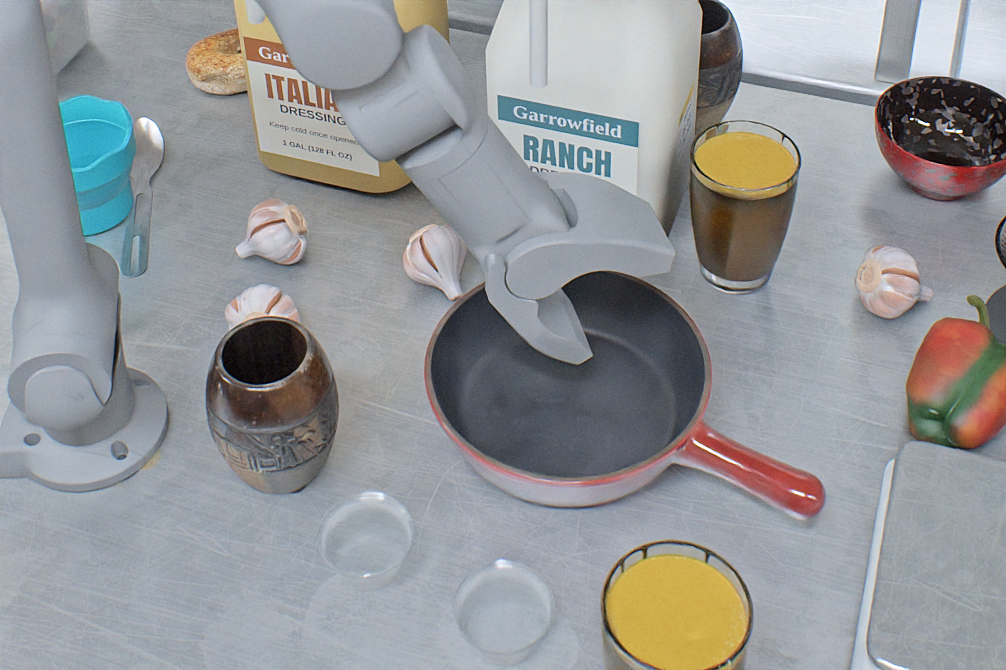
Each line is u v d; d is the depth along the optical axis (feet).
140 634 3.032
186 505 3.288
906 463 3.121
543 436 3.394
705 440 3.191
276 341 3.293
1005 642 2.780
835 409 3.450
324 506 3.274
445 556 3.159
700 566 2.715
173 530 3.236
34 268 3.073
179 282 3.863
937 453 3.140
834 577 3.088
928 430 3.261
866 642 2.799
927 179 3.887
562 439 3.385
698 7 3.772
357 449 3.400
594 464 3.325
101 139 4.145
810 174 4.131
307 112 3.970
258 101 4.012
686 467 3.329
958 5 4.784
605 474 3.107
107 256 3.383
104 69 4.648
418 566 3.142
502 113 3.683
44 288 3.104
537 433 3.402
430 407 3.494
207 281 3.862
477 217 3.111
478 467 3.203
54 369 3.089
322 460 3.272
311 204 4.096
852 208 4.012
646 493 3.275
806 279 3.798
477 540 3.190
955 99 4.153
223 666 2.967
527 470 3.318
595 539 3.182
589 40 3.514
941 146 4.145
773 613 3.024
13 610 3.087
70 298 3.136
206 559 3.173
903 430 3.394
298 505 3.279
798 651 2.954
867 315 3.689
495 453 3.359
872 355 3.581
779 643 2.969
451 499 3.279
